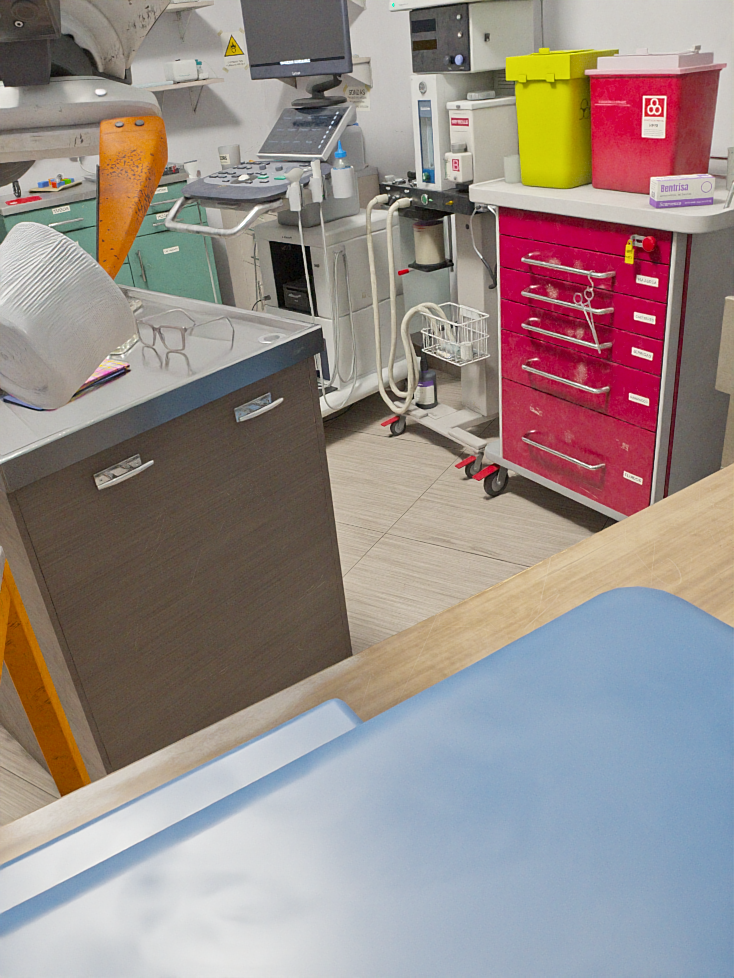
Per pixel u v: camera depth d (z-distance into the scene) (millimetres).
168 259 3768
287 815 128
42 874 127
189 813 136
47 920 115
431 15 2311
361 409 3367
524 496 2638
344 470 2911
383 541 2484
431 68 2392
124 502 1293
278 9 2688
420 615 2156
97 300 343
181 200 2825
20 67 387
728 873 111
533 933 106
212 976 105
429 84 2399
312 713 154
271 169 2793
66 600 1261
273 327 1558
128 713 1417
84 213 3489
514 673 151
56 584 1239
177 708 1503
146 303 1798
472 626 485
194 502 1401
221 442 1409
